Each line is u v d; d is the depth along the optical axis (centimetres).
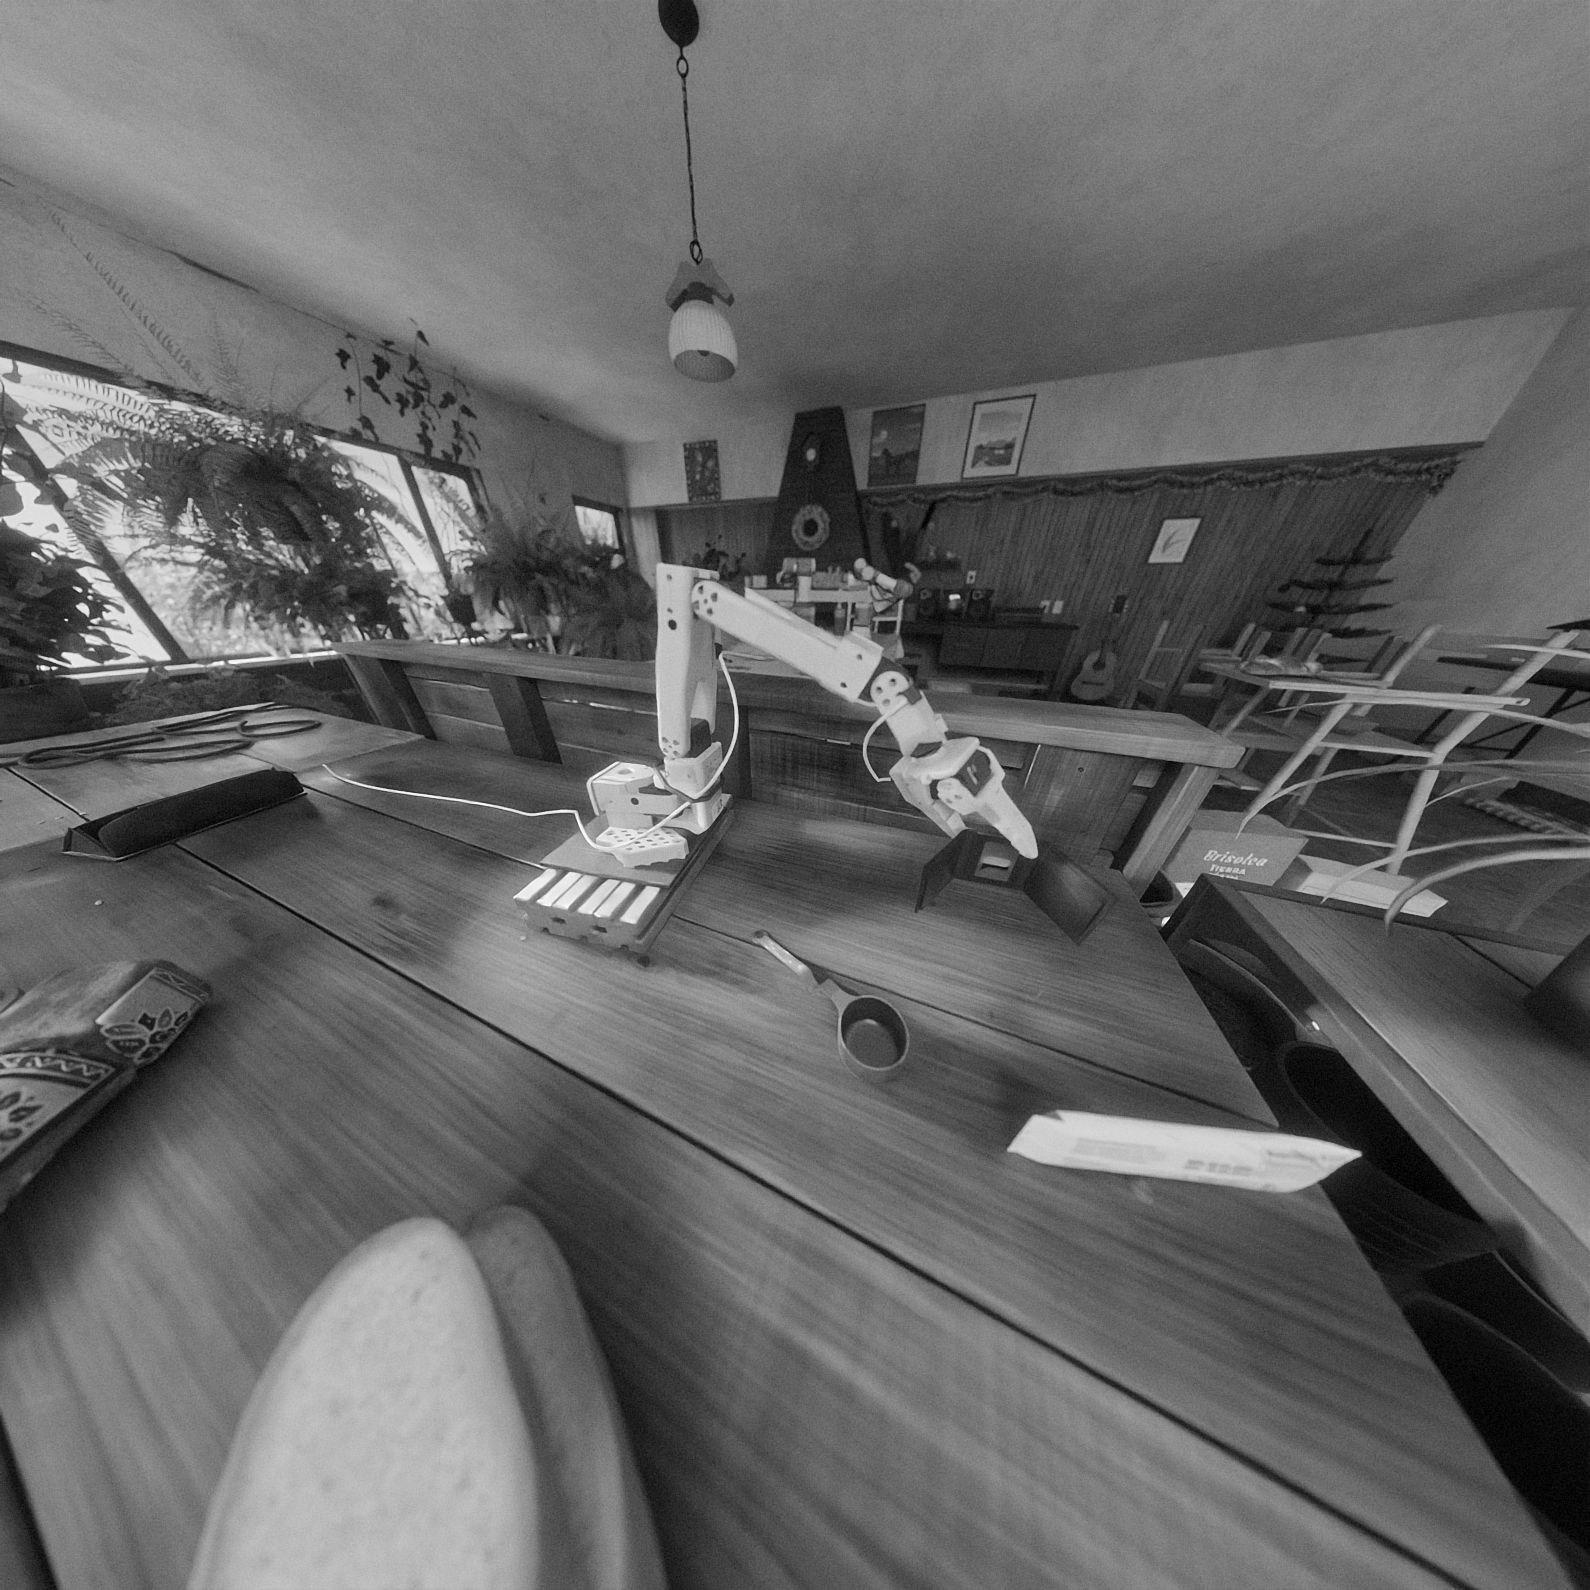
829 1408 13.6
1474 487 250.2
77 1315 15.1
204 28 118.7
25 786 53.9
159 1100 21.5
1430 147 145.5
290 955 30.1
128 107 138.6
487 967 29.3
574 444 407.1
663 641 25.6
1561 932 124.1
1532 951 28.1
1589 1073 20.8
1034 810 44.4
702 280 138.9
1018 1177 19.1
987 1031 25.4
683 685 26.6
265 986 27.7
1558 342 225.0
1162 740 35.7
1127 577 350.6
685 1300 15.6
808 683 55.8
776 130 142.9
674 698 27.0
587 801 52.6
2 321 163.8
